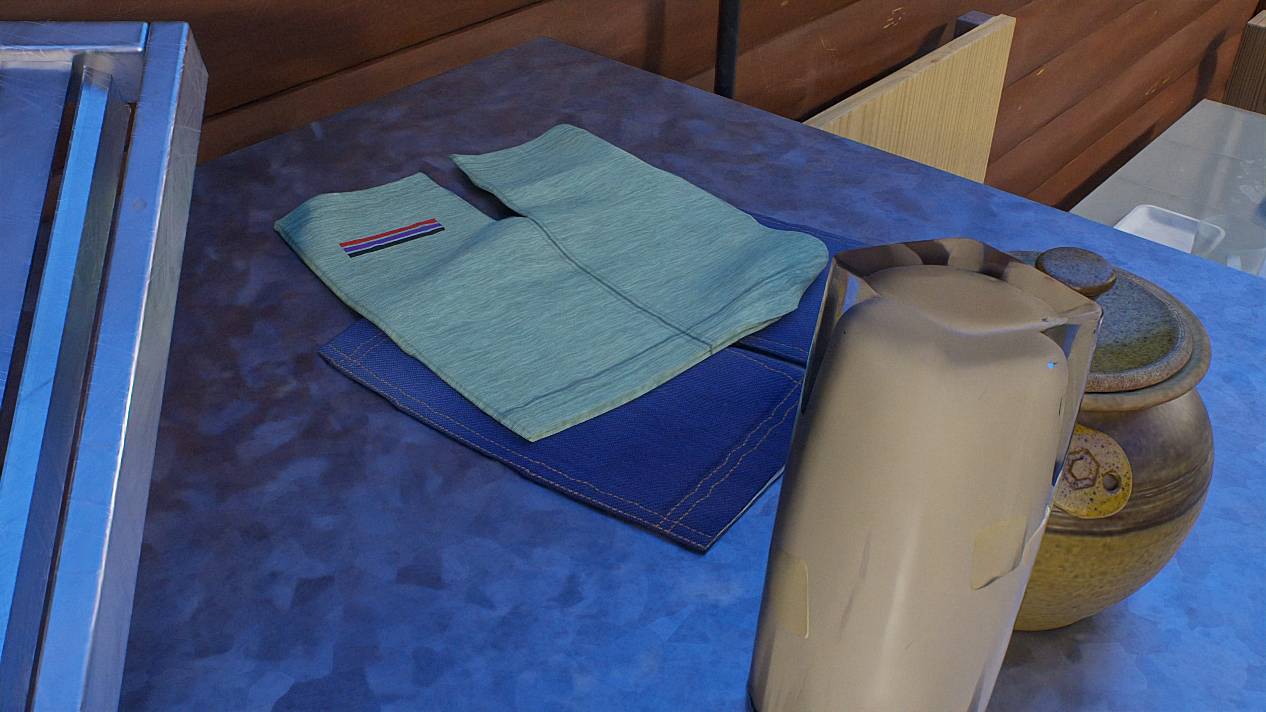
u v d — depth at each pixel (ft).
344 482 1.563
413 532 1.491
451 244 2.027
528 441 1.622
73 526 1.171
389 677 1.309
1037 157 6.106
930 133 4.429
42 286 1.320
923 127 4.363
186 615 1.373
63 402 1.311
